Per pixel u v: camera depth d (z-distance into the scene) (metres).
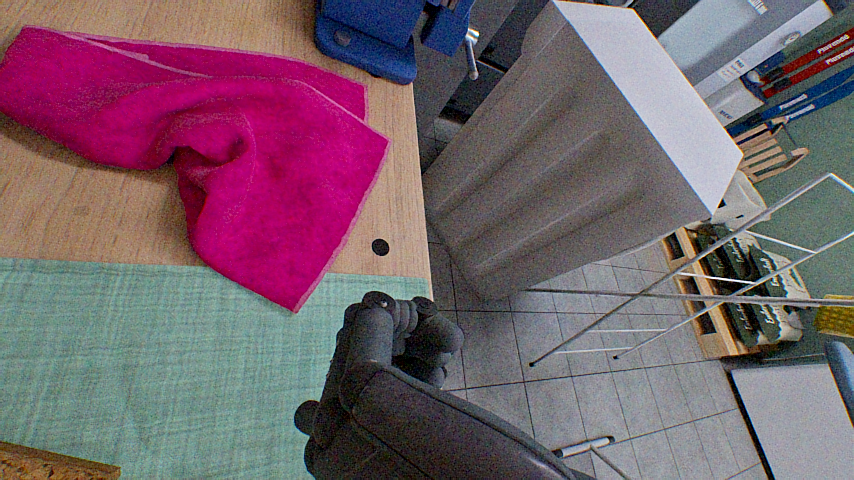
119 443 0.188
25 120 0.215
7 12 0.246
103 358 0.198
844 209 2.213
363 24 0.396
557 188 0.980
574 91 0.842
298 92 0.306
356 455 0.094
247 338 0.238
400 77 0.417
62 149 0.230
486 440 0.084
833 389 1.776
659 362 1.898
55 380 0.186
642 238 0.871
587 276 1.884
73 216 0.218
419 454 0.084
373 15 0.388
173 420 0.202
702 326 2.251
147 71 0.272
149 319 0.216
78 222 0.218
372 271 0.307
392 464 0.090
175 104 0.249
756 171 2.406
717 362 2.206
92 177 0.232
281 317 0.254
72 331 0.197
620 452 1.497
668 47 1.538
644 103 0.819
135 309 0.214
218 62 0.311
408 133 0.400
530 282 1.200
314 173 0.300
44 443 0.175
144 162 0.246
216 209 0.233
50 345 0.190
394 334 0.148
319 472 0.102
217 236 0.243
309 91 0.325
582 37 0.787
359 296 0.290
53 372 0.187
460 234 1.361
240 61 0.323
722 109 2.313
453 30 0.416
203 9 0.328
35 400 0.180
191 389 0.212
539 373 1.448
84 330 0.199
